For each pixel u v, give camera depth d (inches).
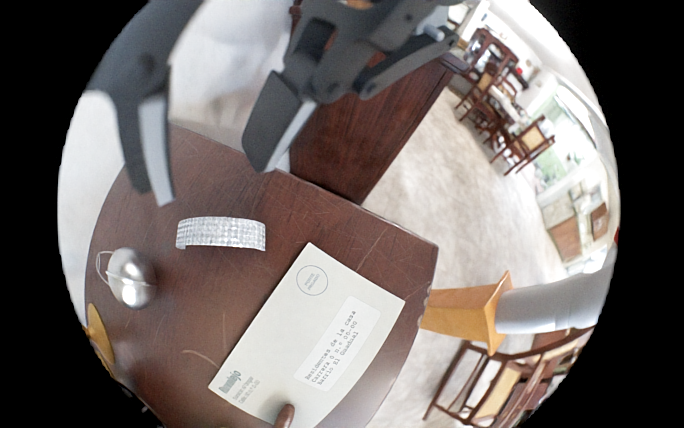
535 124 33.43
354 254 5.11
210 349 3.01
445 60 8.63
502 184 61.63
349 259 5.02
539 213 70.33
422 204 43.52
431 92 12.20
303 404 2.81
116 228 3.06
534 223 61.58
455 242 41.22
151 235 3.72
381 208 40.36
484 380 23.39
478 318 8.97
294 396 2.91
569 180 40.37
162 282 3.31
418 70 10.94
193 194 4.70
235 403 2.24
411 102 14.07
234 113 12.98
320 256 4.82
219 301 3.73
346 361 3.70
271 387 2.92
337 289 4.55
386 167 23.43
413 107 14.44
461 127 71.01
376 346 4.00
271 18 8.03
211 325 3.36
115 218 3.15
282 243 4.81
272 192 5.35
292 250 4.80
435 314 14.16
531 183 83.59
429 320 15.21
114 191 3.44
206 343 3.05
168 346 2.43
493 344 6.77
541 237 60.10
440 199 45.82
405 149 50.75
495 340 6.92
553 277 52.30
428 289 5.08
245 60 9.80
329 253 4.98
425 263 5.43
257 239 4.21
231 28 5.96
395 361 3.92
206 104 9.24
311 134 23.47
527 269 45.51
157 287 3.17
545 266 51.89
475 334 9.08
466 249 41.19
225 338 3.32
